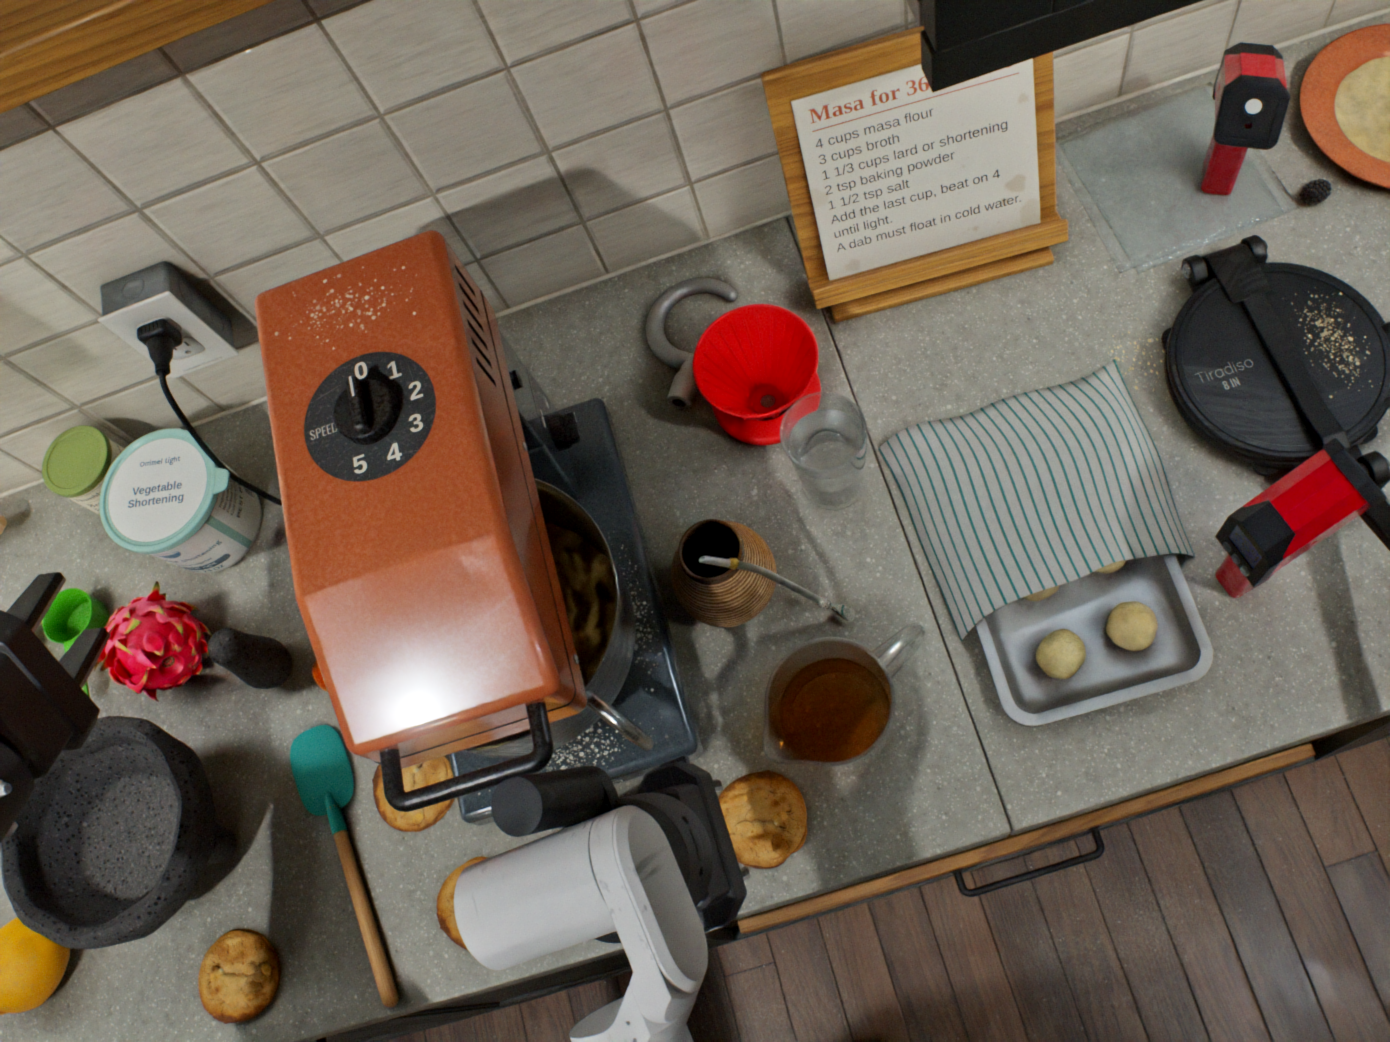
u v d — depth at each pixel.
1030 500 1.028
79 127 0.887
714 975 1.839
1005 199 1.110
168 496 1.138
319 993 1.049
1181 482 1.050
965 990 1.759
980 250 1.123
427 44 0.908
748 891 1.006
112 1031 1.074
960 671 1.033
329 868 1.087
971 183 1.093
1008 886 1.797
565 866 0.666
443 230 1.111
